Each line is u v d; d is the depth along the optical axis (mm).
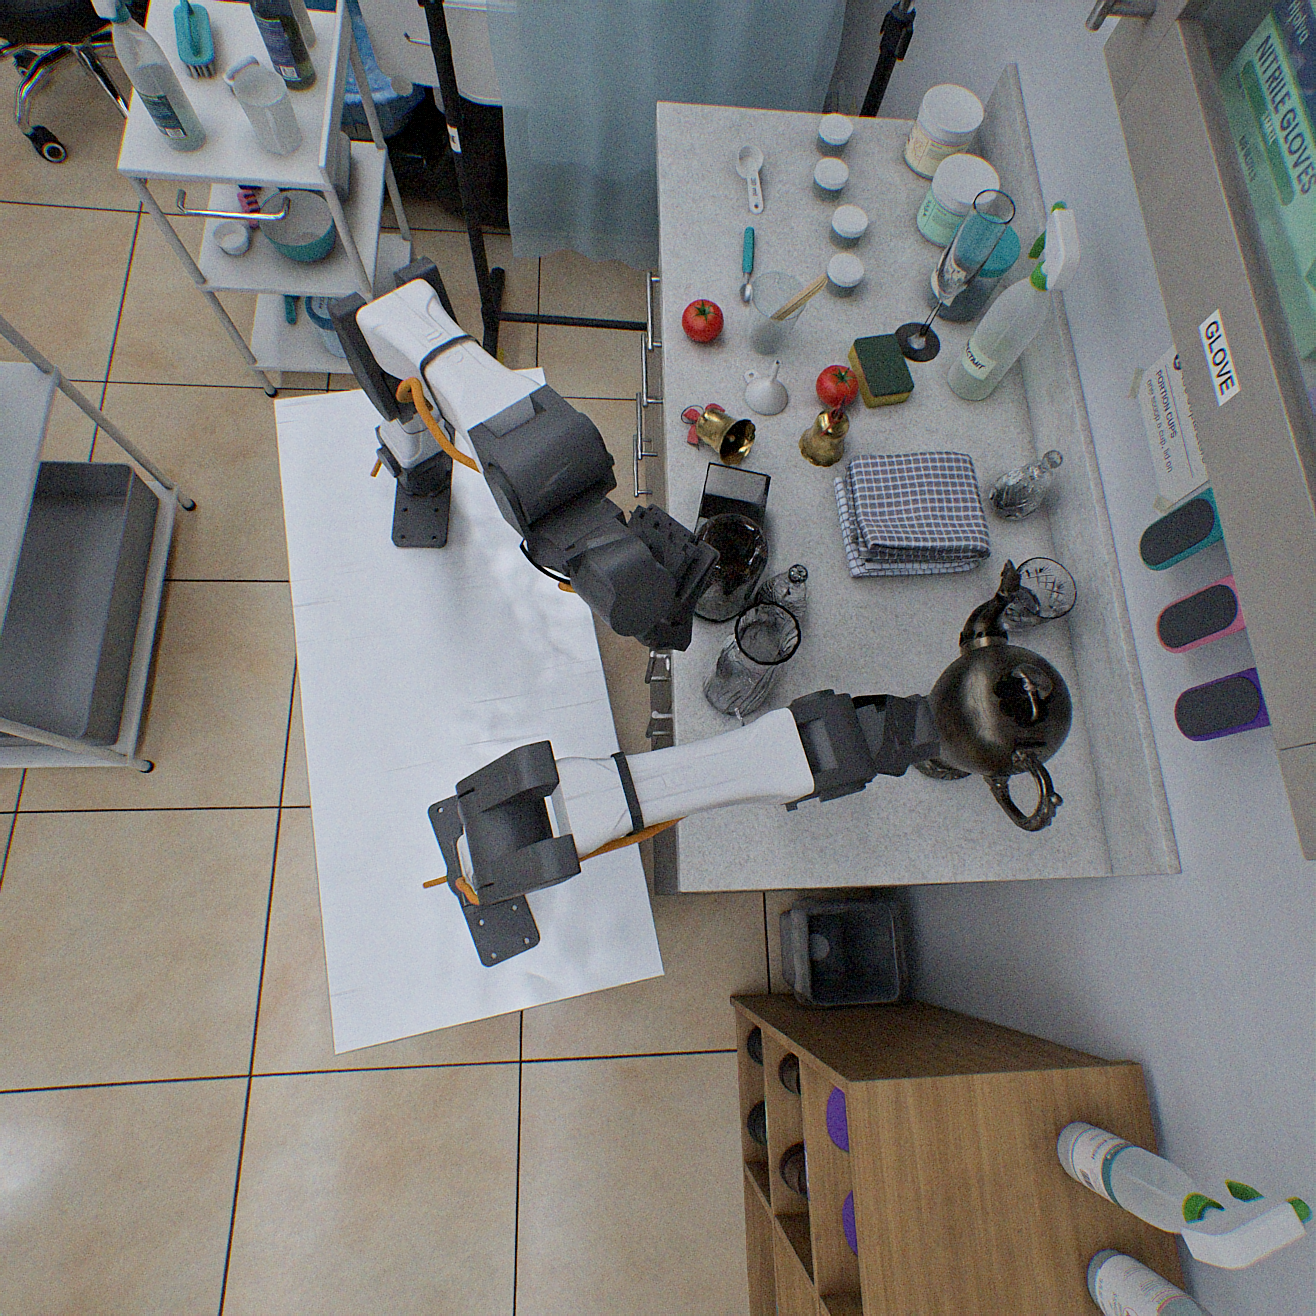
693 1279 1557
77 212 2120
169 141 1398
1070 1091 886
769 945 1756
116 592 1628
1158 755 904
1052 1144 869
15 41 1879
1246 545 464
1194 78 510
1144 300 928
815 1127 1098
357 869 921
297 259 1655
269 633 1844
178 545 1883
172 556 1874
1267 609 450
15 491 1347
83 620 1707
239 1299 1476
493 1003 894
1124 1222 854
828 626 1016
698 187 1205
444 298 653
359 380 707
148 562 1760
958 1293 818
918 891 1582
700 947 1740
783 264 1179
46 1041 1564
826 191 1229
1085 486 1012
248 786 1741
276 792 1743
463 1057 1629
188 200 2168
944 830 954
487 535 1059
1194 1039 850
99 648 1569
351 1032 871
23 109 2036
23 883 1640
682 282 1150
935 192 1159
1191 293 508
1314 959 710
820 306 1163
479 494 1075
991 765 809
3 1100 1529
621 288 2230
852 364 1131
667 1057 1669
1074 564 1036
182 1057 1578
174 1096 1558
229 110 1453
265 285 1667
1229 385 476
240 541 1902
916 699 670
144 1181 1514
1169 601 887
